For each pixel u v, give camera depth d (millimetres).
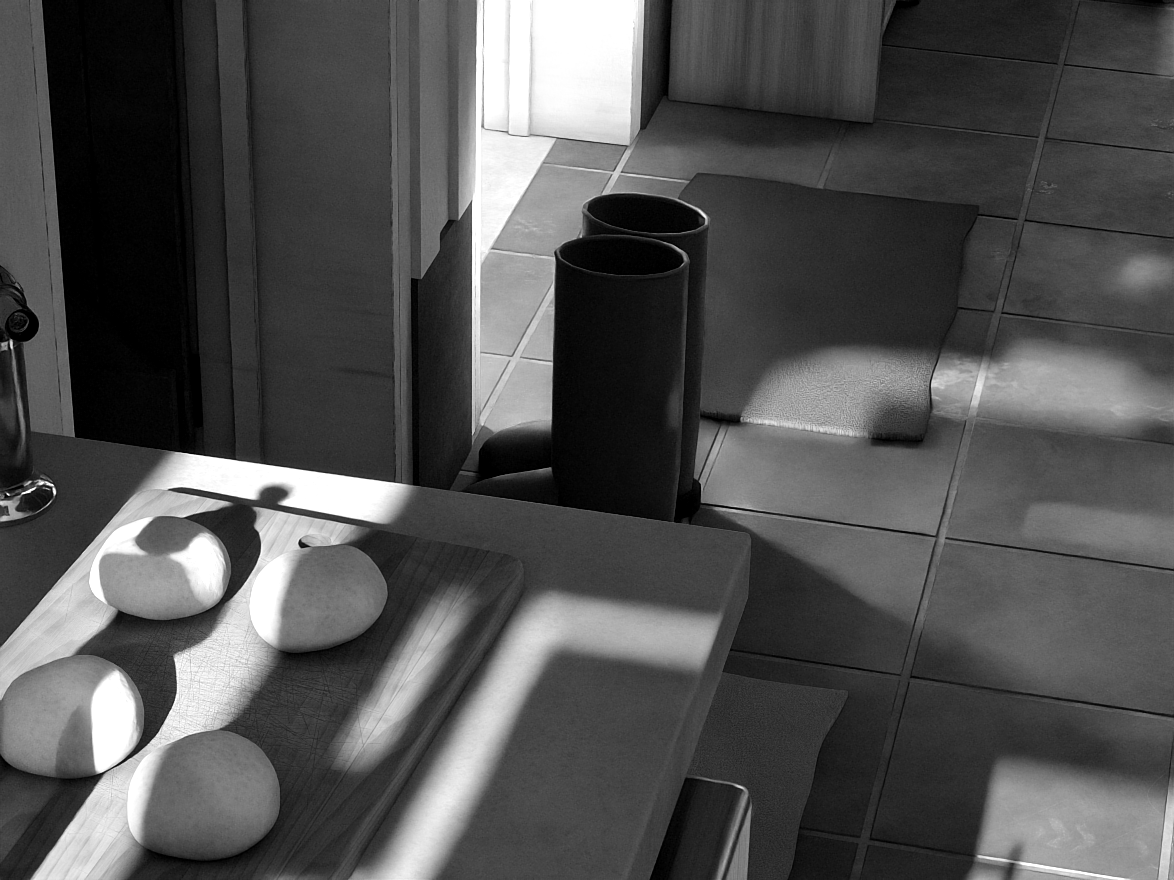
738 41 4536
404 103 3171
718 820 1671
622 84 4413
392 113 3129
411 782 1573
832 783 3082
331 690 1610
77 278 3282
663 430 3354
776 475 3626
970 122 4566
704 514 3543
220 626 1662
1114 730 3176
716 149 4459
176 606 1647
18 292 1701
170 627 1660
